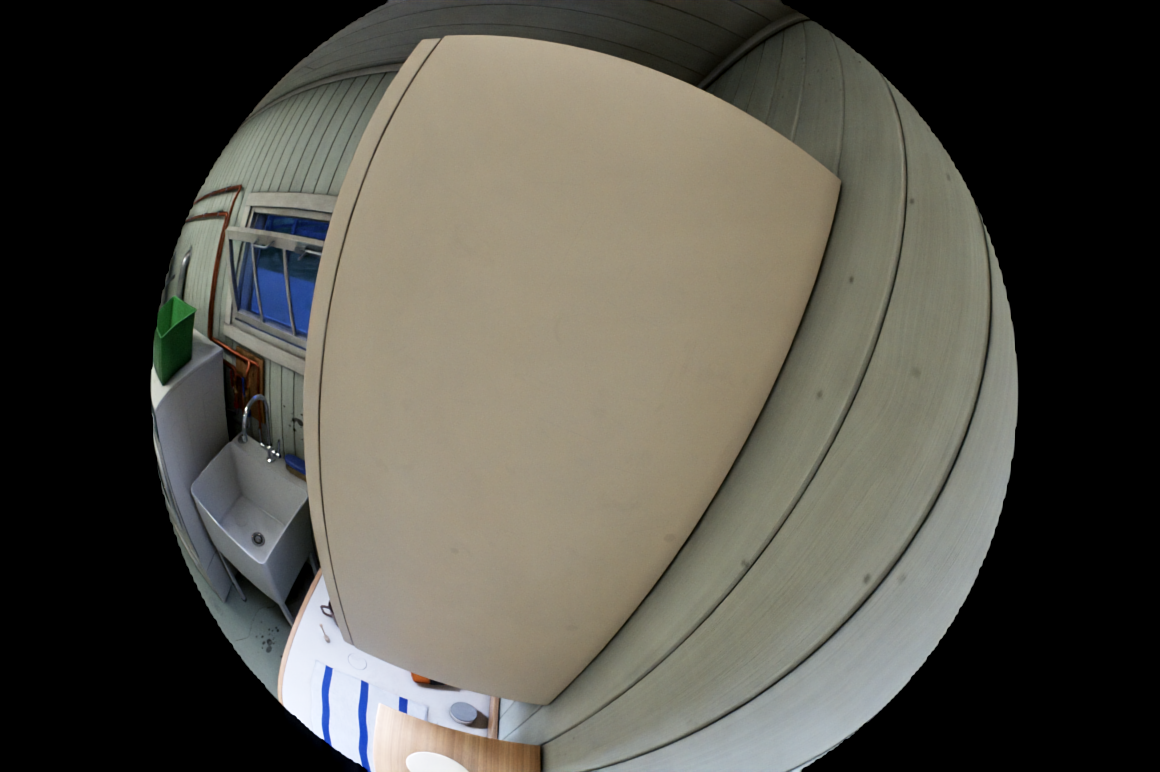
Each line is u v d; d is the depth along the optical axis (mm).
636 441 254
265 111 655
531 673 369
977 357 76
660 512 277
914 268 125
